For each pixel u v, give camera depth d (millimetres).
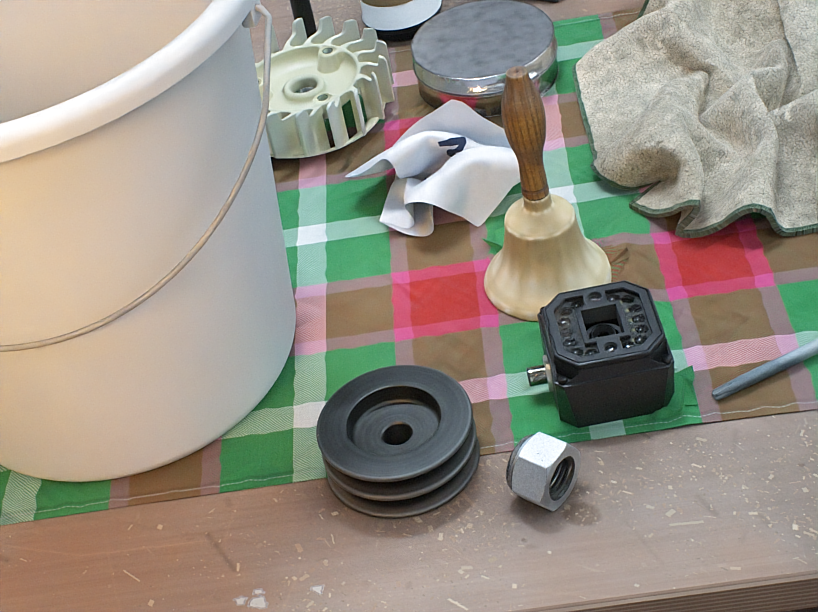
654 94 1131
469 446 882
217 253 856
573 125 1126
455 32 1176
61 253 792
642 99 1129
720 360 928
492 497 878
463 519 869
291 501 899
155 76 742
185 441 916
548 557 840
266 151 900
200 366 888
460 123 1091
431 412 902
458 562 847
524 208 964
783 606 820
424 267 1035
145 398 880
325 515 887
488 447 905
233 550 879
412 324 995
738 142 1062
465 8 1199
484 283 1008
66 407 871
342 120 1130
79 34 991
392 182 1110
